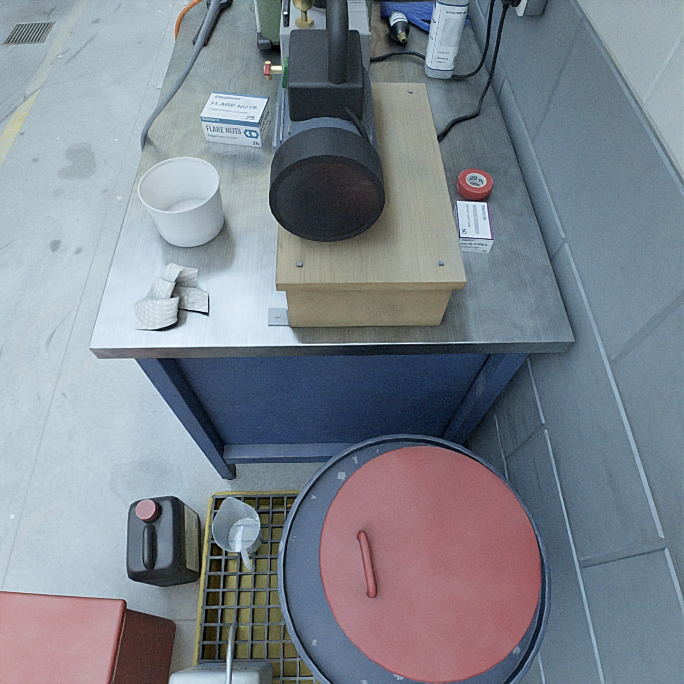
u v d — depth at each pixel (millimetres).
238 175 868
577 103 703
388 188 687
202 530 1371
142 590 1288
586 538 696
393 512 572
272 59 1061
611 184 625
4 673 790
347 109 505
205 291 728
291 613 639
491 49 1057
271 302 729
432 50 984
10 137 2229
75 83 2453
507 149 919
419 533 560
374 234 642
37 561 1316
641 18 548
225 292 737
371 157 512
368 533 560
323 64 502
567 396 753
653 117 537
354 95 495
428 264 618
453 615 518
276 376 934
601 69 637
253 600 1170
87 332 1694
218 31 1121
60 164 2135
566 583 754
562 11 733
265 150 904
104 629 830
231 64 1049
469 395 1008
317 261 617
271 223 810
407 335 704
